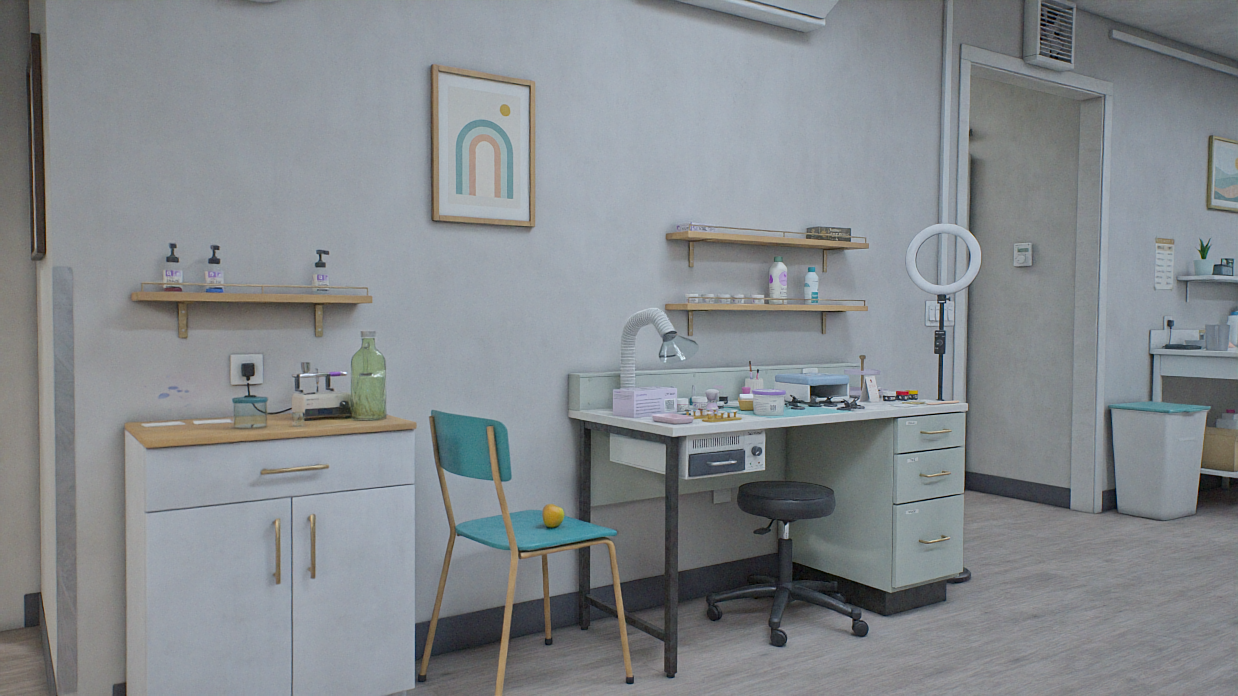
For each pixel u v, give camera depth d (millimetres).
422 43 2822
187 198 2468
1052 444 5273
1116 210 5112
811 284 3688
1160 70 5317
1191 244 5598
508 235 3008
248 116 2547
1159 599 3552
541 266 3082
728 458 2804
